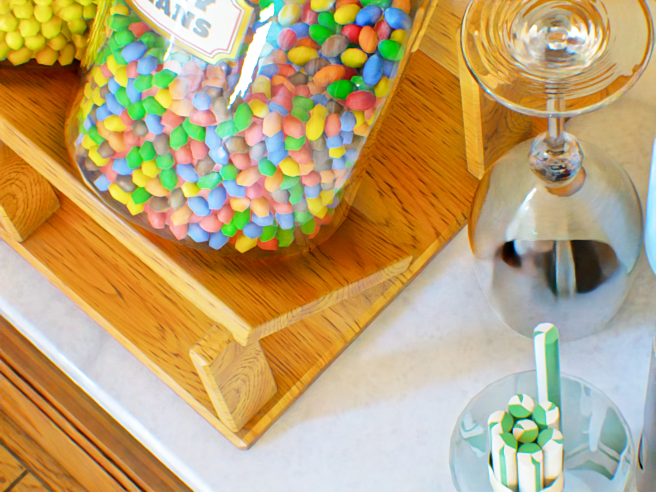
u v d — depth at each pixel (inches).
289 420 33.39
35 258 35.20
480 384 33.28
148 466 51.91
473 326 33.86
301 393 33.42
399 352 33.79
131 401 33.98
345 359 33.86
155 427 33.66
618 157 35.24
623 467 32.16
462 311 34.04
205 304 30.28
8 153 33.07
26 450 72.36
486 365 33.45
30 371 53.86
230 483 32.93
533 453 26.30
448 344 33.75
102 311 34.45
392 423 33.11
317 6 31.37
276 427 33.36
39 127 32.58
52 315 35.08
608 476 32.12
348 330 33.63
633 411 32.65
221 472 33.06
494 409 33.00
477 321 33.90
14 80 33.63
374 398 33.40
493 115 33.03
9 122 32.37
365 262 32.68
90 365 34.45
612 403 32.78
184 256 30.79
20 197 34.30
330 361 33.58
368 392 33.47
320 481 32.74
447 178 34.94
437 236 34.35
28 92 33.45
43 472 71.80
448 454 32.69
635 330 33.42
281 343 33.66
